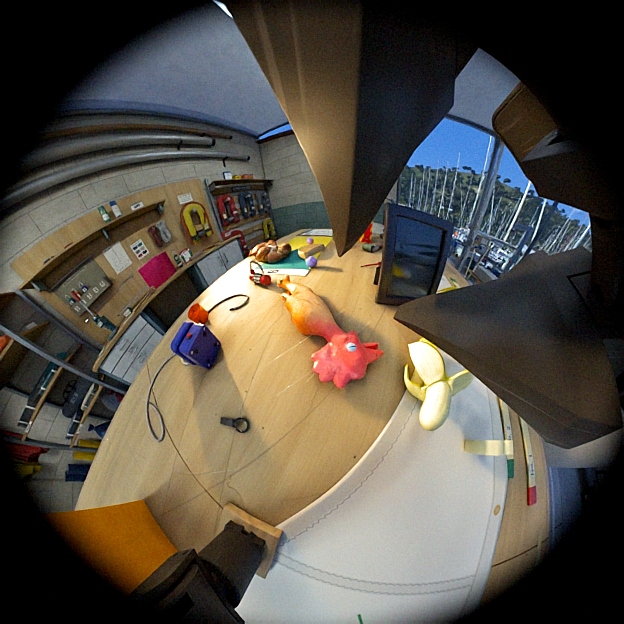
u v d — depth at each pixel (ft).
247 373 0.621
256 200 5.667
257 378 0.601
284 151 3.432
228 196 3.806
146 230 1.476
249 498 0.167
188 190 2.087
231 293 1.192
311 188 5.300
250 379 0.597
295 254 1.659
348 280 1.103
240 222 5.462
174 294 3.502
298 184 5.240
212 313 1.014
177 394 0.484
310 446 0.368
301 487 0.230
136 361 1.431
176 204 2.017
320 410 0.480
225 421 0.412
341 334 0.609
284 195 6.058
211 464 0.249
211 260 3.637
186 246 3.342
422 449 0.248
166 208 1.753
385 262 0.672
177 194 1.805
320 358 0.568
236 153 2.555
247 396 0.533
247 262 1.766
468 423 0.219
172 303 3.489
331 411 0.472
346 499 0.174
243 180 3.665
